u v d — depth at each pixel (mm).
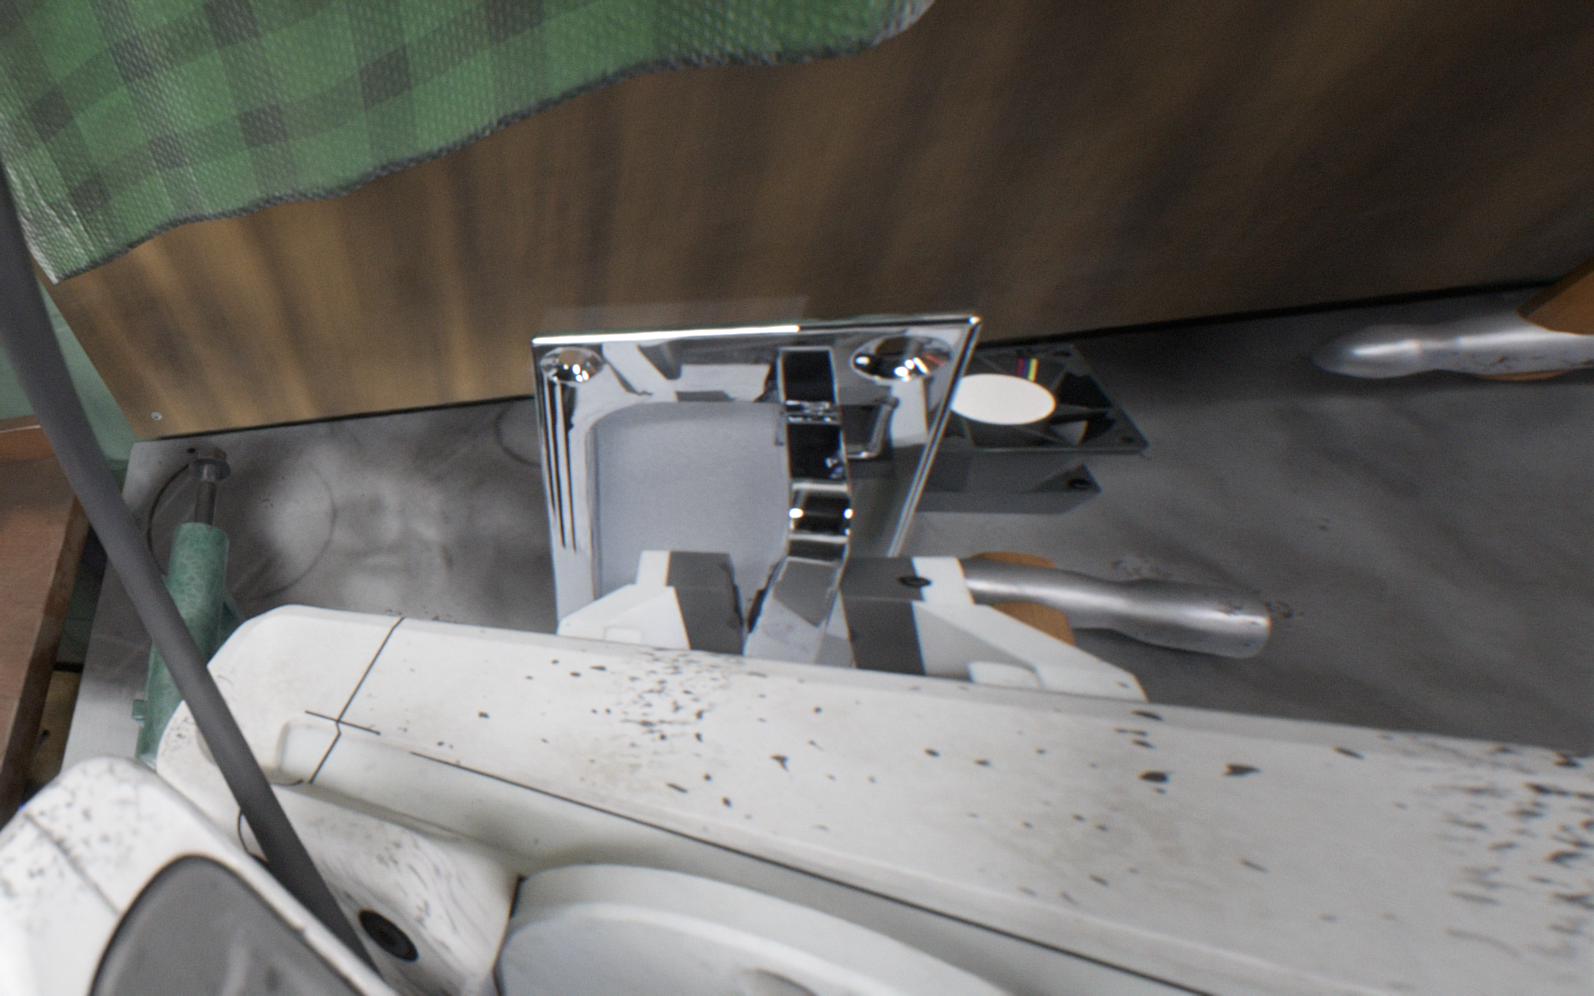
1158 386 304
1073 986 64
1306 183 253
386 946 94
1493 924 56
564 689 116
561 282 365
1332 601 245
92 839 54
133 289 450
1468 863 60
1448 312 276
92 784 58
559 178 322
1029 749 81
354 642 149
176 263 423
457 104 194
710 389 134
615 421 162
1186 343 309
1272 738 72
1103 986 64
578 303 372
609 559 194
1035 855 72
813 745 91
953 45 248
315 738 132
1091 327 313
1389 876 61
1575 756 63
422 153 205
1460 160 237
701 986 71
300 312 428
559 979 85
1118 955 65
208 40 195
